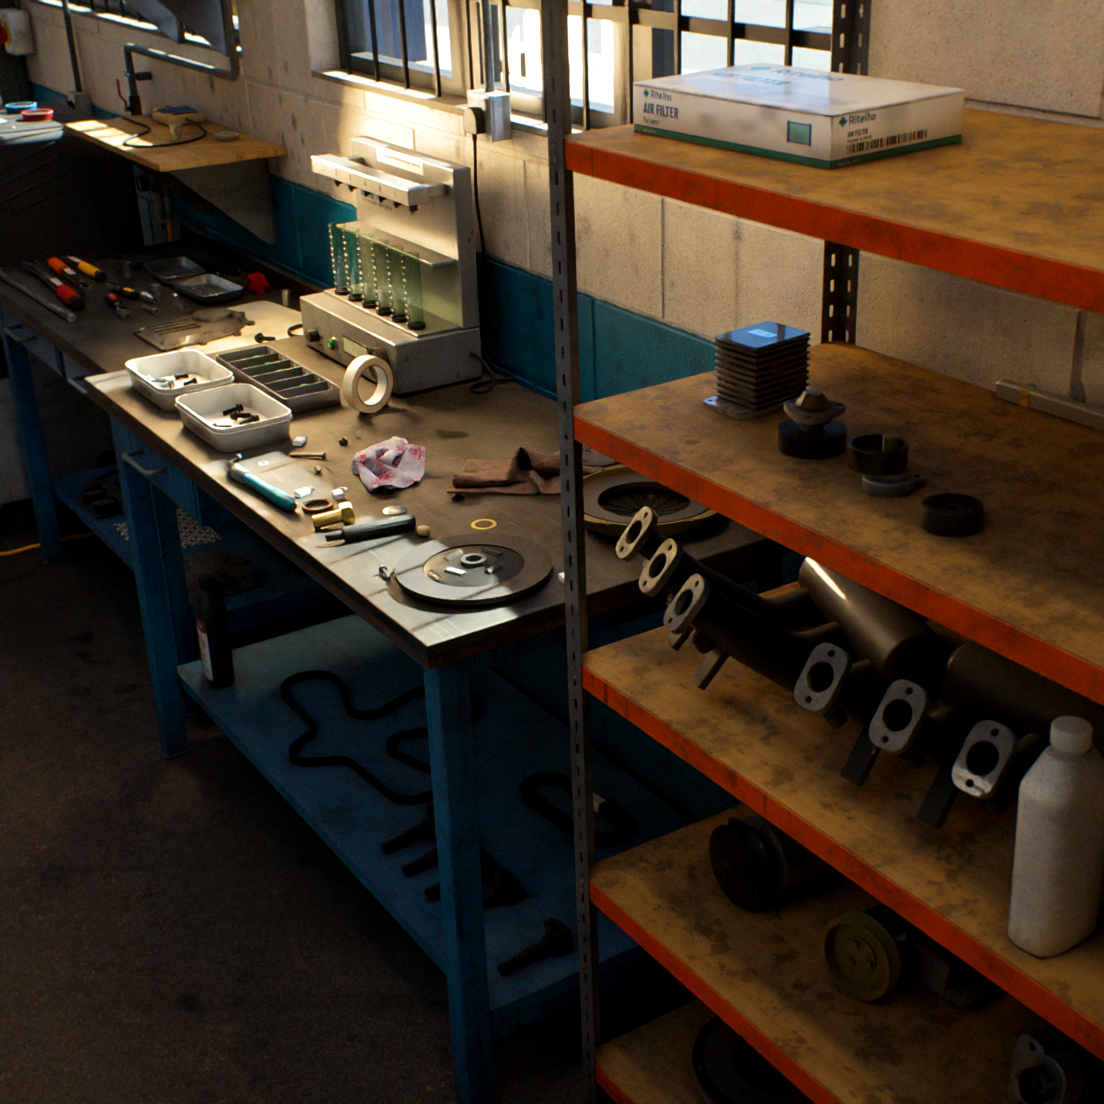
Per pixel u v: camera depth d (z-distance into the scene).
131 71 4.739
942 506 1.809
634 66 2.901
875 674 2.207
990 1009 2.203
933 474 1.948
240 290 4.146
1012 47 2.091
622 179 1.956
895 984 2.202
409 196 3.138
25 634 4.378
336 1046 2.869
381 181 3.216
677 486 2.018
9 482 4.861
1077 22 1.999
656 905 2.430
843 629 2.306
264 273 4.291
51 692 4.079
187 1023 2.940
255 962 3.087
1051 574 1.688
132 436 3.359
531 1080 2.775
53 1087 2.809
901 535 1.790
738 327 2.708
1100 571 1.690
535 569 2.463
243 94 4.233
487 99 3.117
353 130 3.744
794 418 2.003
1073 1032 1.661
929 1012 2.200
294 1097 2.761
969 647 2.140
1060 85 2.042
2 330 4.526
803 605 2.415
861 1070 2.105
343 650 3.794
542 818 3.131
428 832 3.077
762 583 2.651
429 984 3.009
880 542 1.776
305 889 3.289
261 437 3.034
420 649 2.305
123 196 4.758
